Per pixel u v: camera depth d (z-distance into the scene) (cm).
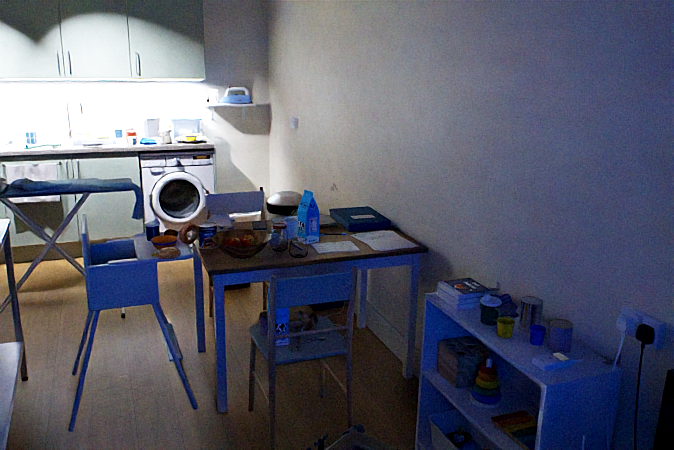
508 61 241.6
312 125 470.3
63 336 372.5
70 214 392.1
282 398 311.7
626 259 194.2
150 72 510.7
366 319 395.3
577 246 214.1
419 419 268.0
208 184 528.2
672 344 180.6
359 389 321.5
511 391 246.5
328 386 323.7
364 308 388.4
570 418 193.0
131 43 499.8
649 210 184.5
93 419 291.0
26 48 474.6
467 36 266.6
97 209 499.6
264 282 407.4
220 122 573.5
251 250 285.1
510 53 240.0
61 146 488.0
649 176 183.5
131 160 498.9
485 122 259.2
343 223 344.7
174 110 555.5
